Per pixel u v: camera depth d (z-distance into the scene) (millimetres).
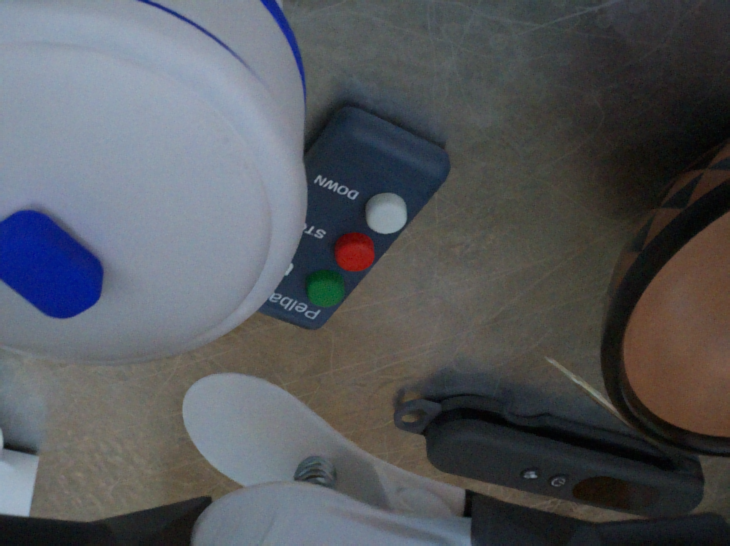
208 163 160
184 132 155
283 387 405
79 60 147
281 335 382
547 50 296
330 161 305
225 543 166
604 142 321
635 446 436
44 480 451
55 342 187
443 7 284
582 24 289
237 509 164
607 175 331
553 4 284
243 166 163
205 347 386
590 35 292
